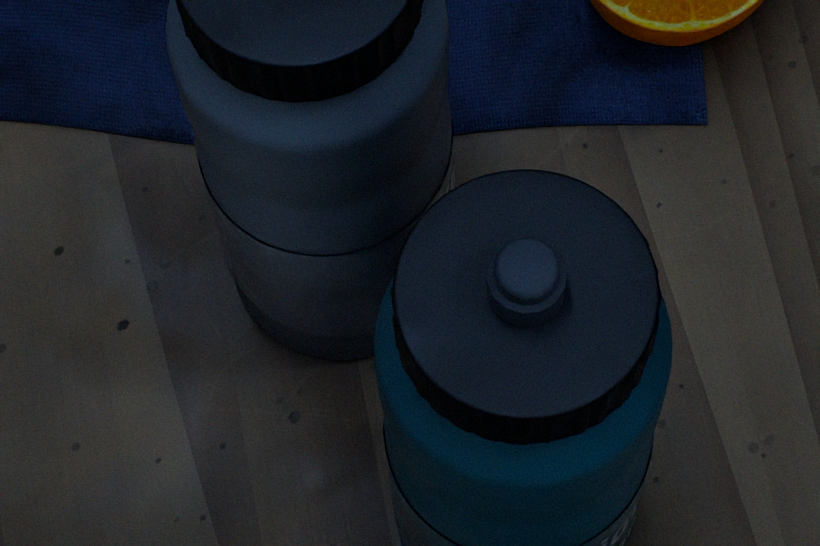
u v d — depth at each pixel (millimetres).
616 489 585
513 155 755
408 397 540
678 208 747
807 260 739
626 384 513
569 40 767
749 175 750
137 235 749
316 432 724
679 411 723
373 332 708
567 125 758
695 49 765
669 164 752
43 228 750
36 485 720
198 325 737
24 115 763
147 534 713
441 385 510
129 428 726
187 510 716
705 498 713
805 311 733
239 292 729
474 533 592
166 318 738
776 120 757
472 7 773
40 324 739
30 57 771
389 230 636
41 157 759
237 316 738
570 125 758
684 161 752
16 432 726
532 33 769
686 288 737
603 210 524
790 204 746
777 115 757
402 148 592
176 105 763
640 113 757
